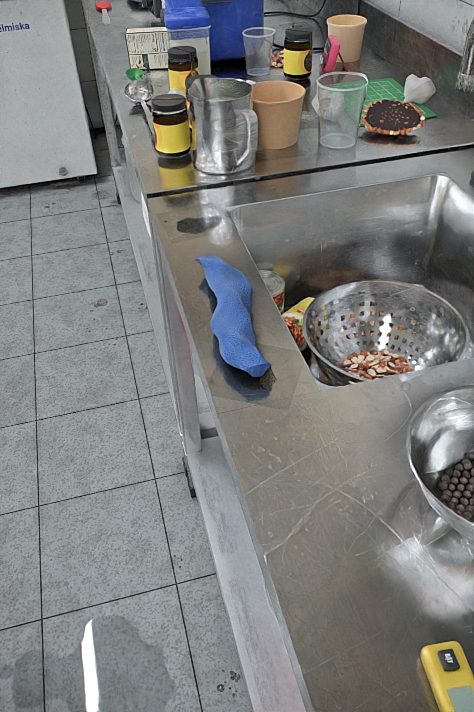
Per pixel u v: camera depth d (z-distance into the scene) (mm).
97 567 1427
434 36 1366
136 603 1359
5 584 1403
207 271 840
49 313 2146
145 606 1354
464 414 605
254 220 1042
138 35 1489
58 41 2420
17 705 1213
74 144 2697
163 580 1397
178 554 1445
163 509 1538
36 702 1216
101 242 2480
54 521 1522
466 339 946
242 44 1520
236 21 1478
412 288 1053
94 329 2072
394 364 1051
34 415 1789
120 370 1919
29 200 2766
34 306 2179
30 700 1219
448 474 591
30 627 1327
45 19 2360
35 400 1834
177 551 1451
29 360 1968
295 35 1374
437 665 457
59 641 1303
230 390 700
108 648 1289
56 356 1978
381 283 1069
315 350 939
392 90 1374
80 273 2322
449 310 1009
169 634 1306
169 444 1692
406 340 1111
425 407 579
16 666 1268
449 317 1008
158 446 1688
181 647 1286
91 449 1688
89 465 1648
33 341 2037
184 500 1555
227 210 1006
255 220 1043
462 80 726
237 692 1217
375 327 1095
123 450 1682
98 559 1442
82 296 2213
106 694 1222
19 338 2051
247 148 1044
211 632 1307
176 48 1328
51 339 2041
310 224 1077
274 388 700
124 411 1789
